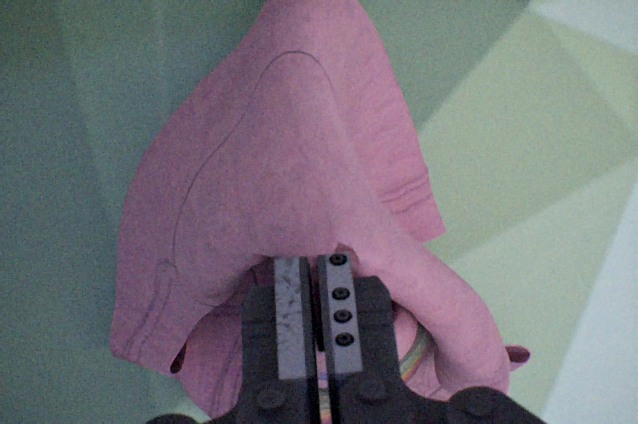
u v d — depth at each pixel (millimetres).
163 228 484
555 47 566
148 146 567
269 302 283
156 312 530
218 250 373
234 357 555
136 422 570
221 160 428
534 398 571
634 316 570
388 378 257
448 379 428
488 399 249
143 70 565
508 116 567
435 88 566
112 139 566
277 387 257
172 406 570
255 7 565
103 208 567
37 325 569
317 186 330
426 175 564
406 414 250
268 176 354
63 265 568
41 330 569
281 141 371
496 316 569
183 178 476
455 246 568
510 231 568
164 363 527
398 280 326
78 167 567
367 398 251
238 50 536
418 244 395
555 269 569
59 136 566
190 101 542
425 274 345
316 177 336
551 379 570
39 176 567
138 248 526
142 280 534
